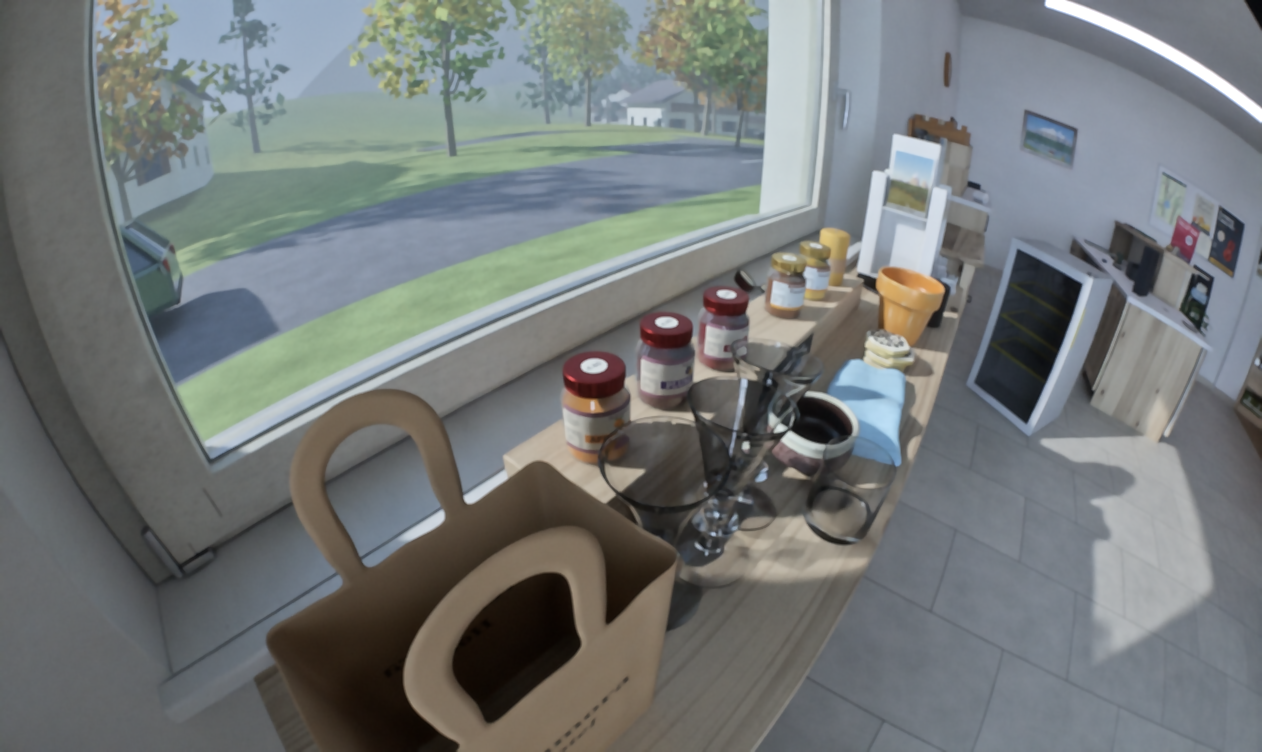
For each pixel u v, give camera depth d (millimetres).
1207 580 703
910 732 813
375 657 226
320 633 191
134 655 233
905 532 1362
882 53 1051
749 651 369
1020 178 3132
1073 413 1827
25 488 155
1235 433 1361
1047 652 862
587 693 205
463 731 133
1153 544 1006
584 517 266
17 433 162
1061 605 975
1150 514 1136
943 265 1056
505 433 596
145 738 234
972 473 1554
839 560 442
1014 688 813
